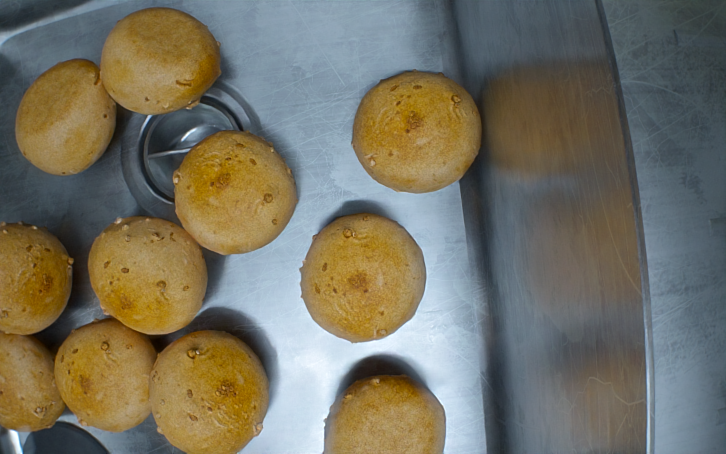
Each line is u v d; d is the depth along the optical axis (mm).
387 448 358
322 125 430
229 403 357
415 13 433
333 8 434
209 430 348
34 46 434
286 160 429
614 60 176
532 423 330
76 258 427
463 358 424
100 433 422
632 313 185
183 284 360
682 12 175
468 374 423
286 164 397
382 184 408
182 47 371
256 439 422
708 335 171
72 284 427
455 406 422
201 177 369
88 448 416
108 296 361
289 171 390
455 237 427
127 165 429
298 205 428
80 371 361
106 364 363
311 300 376
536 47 251
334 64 432
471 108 370
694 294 172
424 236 427
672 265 172
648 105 174
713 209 173
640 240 176
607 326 208
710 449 170
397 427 362
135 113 430
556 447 283
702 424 170
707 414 170
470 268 426
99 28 434
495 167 364
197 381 350
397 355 424
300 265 427
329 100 431
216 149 374
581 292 234
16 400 365
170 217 427
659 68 175
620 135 180
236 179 365
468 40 390
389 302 367
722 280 172
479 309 423
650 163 174
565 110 228
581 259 231
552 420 288
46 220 429
